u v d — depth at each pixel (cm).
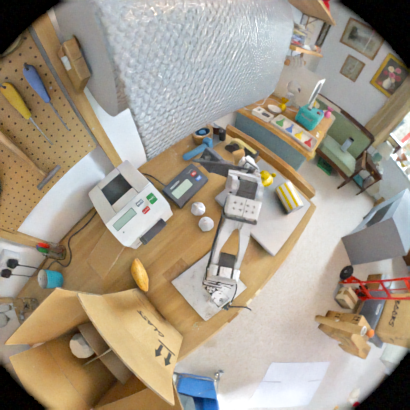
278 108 80.5
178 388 59.8
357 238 111.4
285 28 14.6
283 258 49.9
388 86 55.0
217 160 25.8
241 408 65.8
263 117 75.9
